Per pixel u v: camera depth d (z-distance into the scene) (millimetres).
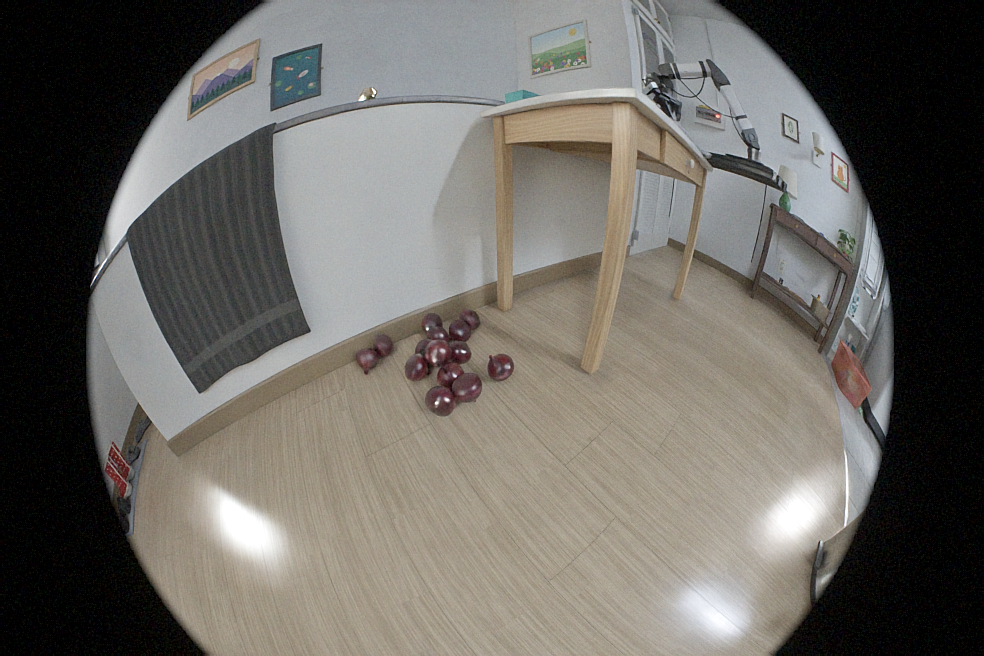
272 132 307
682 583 269
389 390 727
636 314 1012
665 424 586
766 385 621
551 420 634
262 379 632
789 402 525
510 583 347
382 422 639
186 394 412
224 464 453
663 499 431
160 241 187
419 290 874
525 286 1158
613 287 574
